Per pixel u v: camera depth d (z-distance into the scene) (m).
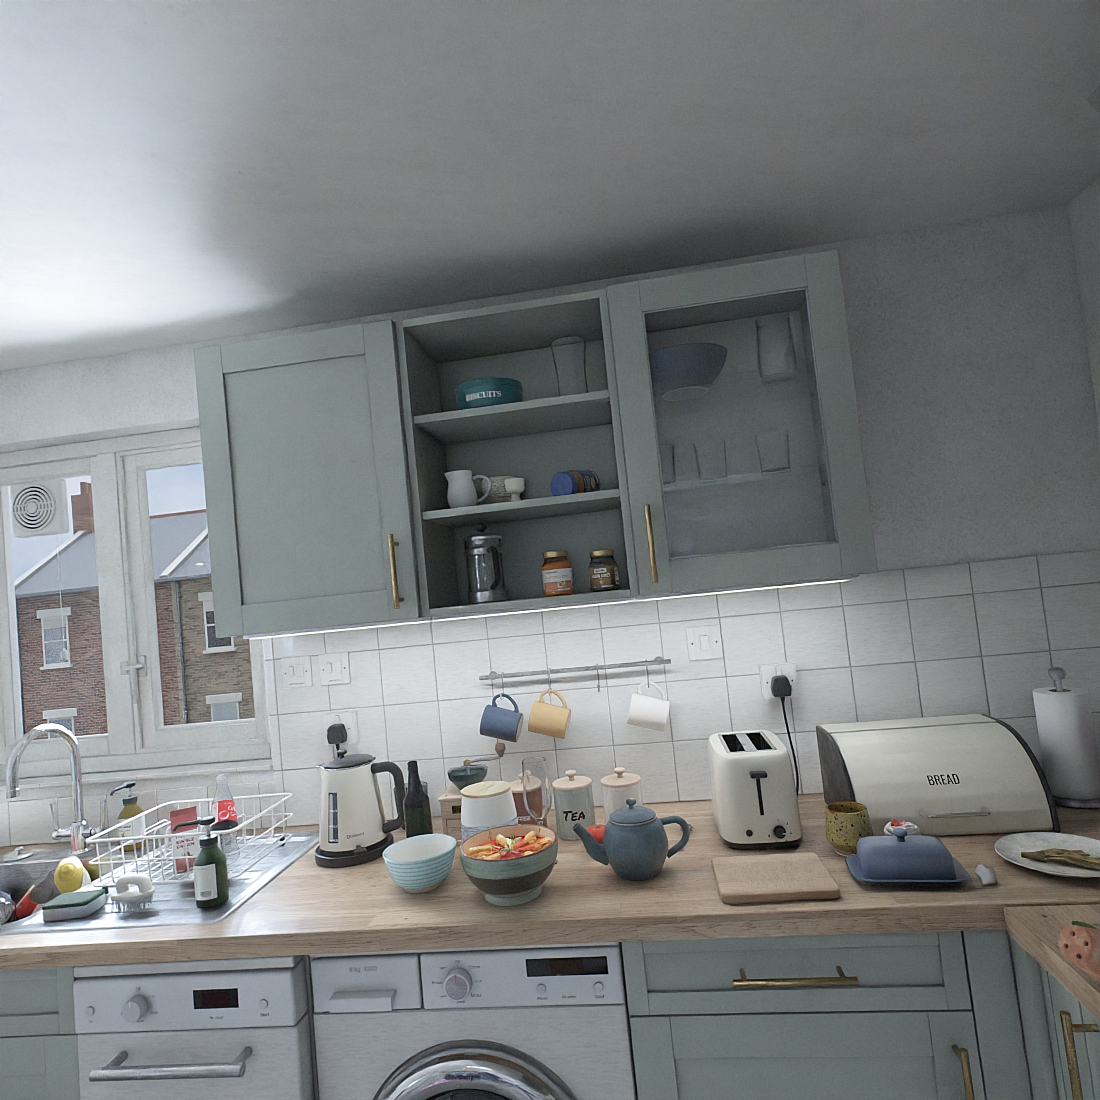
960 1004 1.170
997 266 1.758
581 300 1.596
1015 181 1.607
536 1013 1.288
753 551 1.507
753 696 1.784
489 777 1.863
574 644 1.848
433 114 1.187
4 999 1.401
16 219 1.370
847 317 1.799
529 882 1.280
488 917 1.260
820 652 1.767
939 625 1.734
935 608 1.737
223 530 1.662
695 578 1.517
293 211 1.428
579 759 1.834
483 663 1.877
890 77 1.216
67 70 1.027
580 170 1.386
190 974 1.335
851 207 1.642
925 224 1.766
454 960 1.307
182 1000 1.328
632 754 1.817
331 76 1.083
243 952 1.291
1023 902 1.131
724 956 1.229
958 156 1.480
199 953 1.302
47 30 0.958
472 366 1.902
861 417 1.785
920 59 1.181
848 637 1.760
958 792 1.429
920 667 1.735
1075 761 1.519
